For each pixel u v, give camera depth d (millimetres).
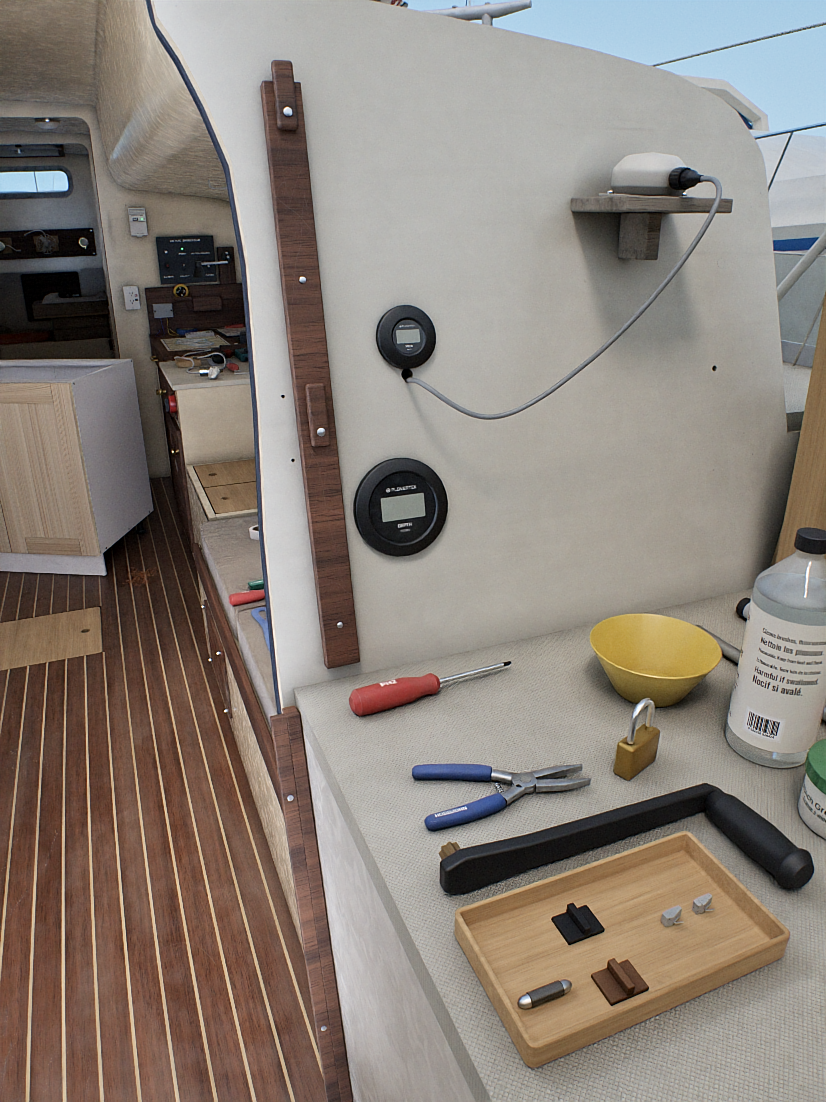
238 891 1689
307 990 1463
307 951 926
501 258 896
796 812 692
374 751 785
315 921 923
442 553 932
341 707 857
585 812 699
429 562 928
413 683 856
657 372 1000
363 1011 813
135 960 1521
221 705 2356
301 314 810
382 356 864
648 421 1008
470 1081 496
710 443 1051
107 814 1913
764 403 1074
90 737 2206
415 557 920
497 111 863
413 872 636
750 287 1032
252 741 1771
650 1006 502
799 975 537
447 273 875
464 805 692
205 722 2275
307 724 843
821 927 574
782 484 1111
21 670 2542
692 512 1059
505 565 966
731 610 1060
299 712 879
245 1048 1352
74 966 1505
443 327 884
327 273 827
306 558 872
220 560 2178
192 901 1663
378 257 844
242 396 3026
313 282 808
